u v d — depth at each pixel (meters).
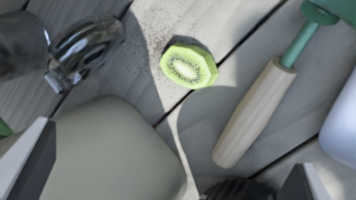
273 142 0.315
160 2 0.321
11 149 0.072
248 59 0.300
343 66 0.267
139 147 0.343
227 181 0.331
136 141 0.346
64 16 0.381
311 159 0.304
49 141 0.079
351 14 0.246
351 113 0.253
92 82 0.394
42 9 0.392
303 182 0.082
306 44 0.256
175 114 0.356
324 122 0.270
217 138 0.342
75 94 0.414
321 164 0.301
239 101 0.317
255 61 0.298
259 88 0.274
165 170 0.349
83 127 0.319
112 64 0.372
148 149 0.350
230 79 0.314
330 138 0.271
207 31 0.309
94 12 0.360
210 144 0.348
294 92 0.291
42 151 0.075
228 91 0.319
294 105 0.295
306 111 0.292
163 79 0.348
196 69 0.314
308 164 0.087
